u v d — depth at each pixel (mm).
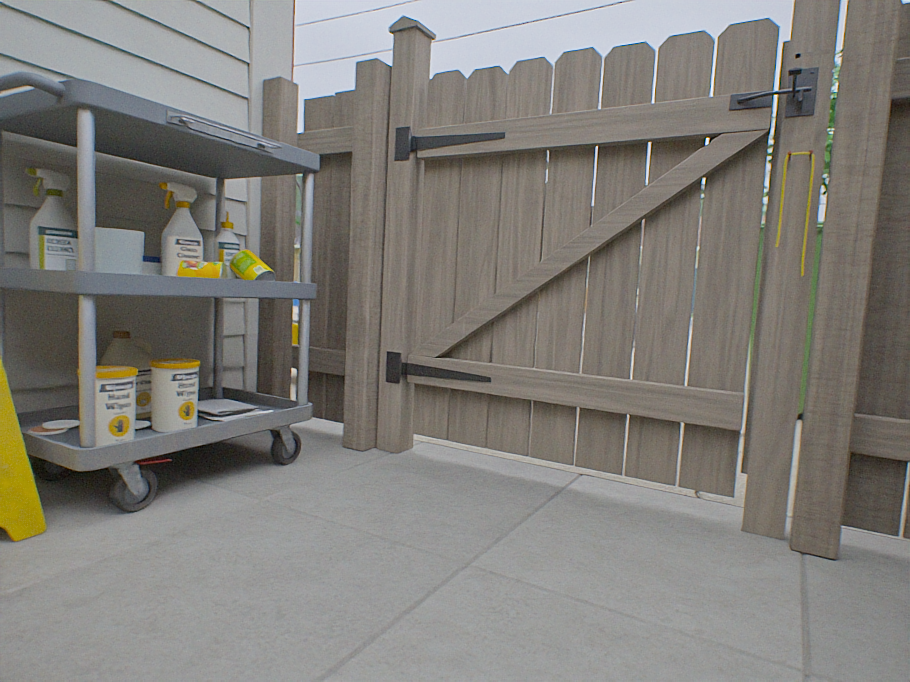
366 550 1186
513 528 1344
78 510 1311
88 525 1236
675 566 1185
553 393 1620
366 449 1900
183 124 1290
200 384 1924
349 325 1883
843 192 1205
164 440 1322
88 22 1529
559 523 1378
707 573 1161
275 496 1458
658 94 1477
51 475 1471
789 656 899
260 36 1998
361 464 1767
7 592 971
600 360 1588
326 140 2006
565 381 1601
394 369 1868
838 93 1204
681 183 1427
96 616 910
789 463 1329
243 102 1974
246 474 1613
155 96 1701
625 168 1527
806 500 1268
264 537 1222
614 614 993
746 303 1402
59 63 1478
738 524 1430
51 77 1472
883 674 866
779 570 1191
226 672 796
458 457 1883
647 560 1206
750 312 1399
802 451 1267
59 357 1545
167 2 1711
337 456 1826
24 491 1168
